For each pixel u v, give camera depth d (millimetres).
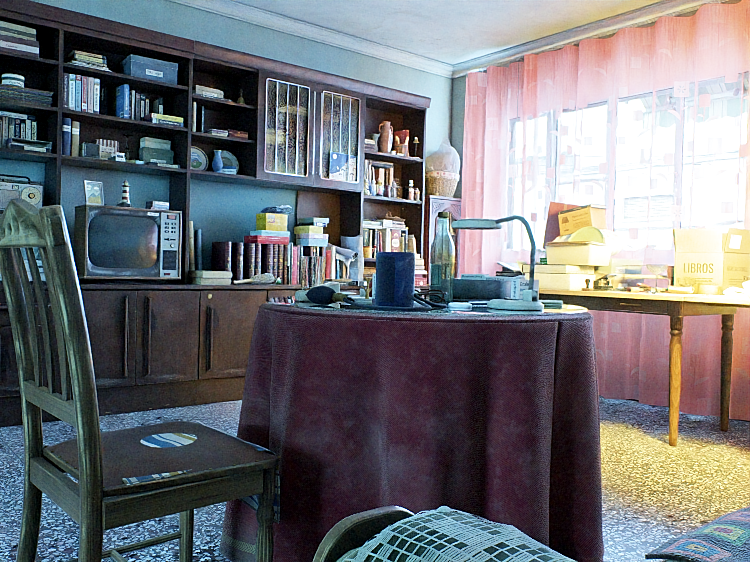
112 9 4080
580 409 1607
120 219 3736
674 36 4170
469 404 1463
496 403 1501
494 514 1510
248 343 4204
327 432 1513
